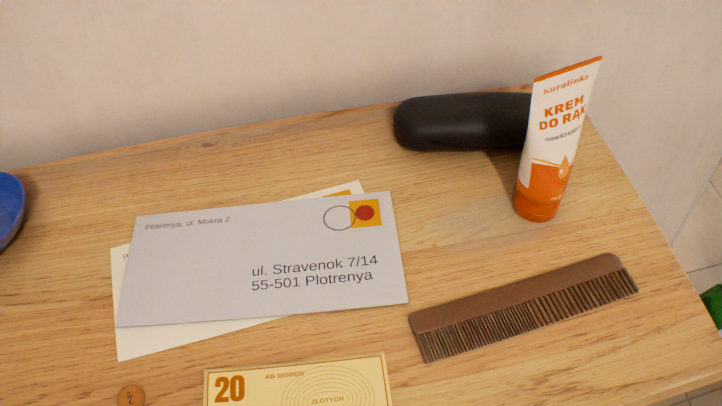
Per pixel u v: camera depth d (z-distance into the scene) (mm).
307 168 508
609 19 549
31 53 470
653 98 646
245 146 533
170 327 408
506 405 356
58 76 494
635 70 607
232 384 377
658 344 373
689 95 651
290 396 370
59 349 399
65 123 535
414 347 389
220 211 478
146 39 486
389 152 516
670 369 359
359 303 412
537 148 395
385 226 457
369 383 373
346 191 486
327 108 583
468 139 483
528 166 414
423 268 431
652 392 350
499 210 464
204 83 534
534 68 585
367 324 403
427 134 482
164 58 505
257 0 479
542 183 417
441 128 480
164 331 406
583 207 460
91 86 510
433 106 494
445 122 481
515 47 561
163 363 390
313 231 458
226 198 491
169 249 454
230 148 532
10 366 390
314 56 533
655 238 434
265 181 501
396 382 372
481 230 452
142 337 403
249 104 562
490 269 427
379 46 537
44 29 456
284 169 509
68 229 478
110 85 514
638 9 543
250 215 473
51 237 474
